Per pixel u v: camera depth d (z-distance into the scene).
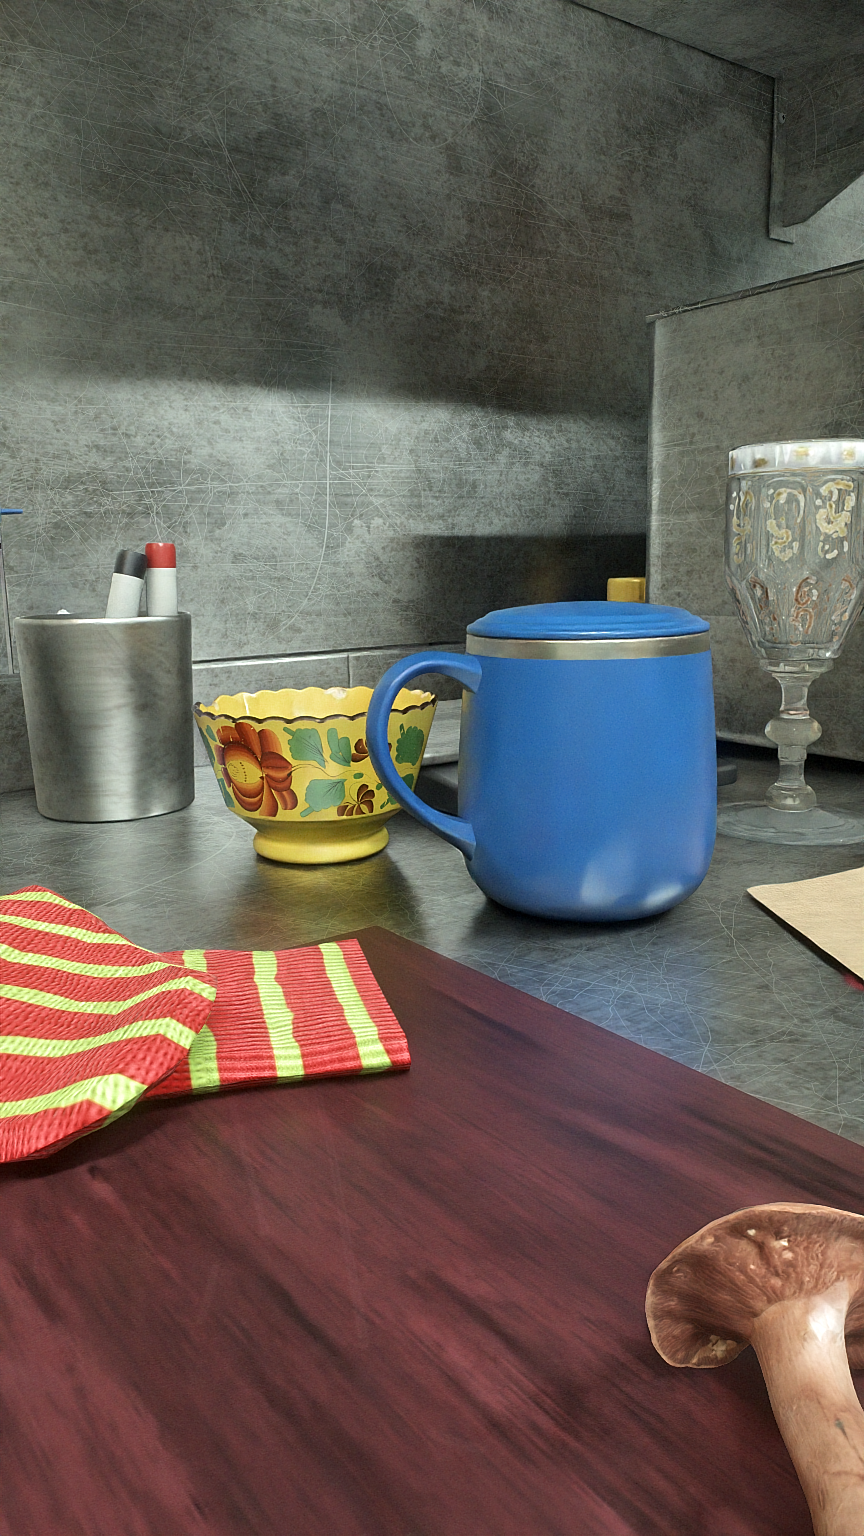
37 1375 0.160
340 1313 0.172
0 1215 0.200
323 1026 0.257
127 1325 0.170
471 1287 0.177
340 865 0.434
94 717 0.502
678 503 0.650
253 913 0.377
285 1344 0.165
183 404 0.627
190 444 0.633
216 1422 0.151
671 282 0.843
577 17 0.756
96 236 0.586
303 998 0.274
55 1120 0.208
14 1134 0.208
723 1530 0.133
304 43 0.641
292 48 0.637
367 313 0.690
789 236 0.910
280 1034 0.253
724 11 0.767
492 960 0.329
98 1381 0.159
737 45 0.819
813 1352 0.137
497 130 0.729
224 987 0.282
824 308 0.560
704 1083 0.243
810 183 0.879
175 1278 0.181
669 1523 0.134
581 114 0.769
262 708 0.486
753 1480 0.140
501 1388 0.156
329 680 0.697
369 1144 0.221
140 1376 0.159
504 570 0.784
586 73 0.767
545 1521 0.134
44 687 0.504
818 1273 0.140
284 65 0.636
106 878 0.423
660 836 0.339
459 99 0.708
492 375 0.754
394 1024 0.257
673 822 0.340
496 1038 0.268
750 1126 0.225
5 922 0.288
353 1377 0.158
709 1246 0.140
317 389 0.676
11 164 0.557
